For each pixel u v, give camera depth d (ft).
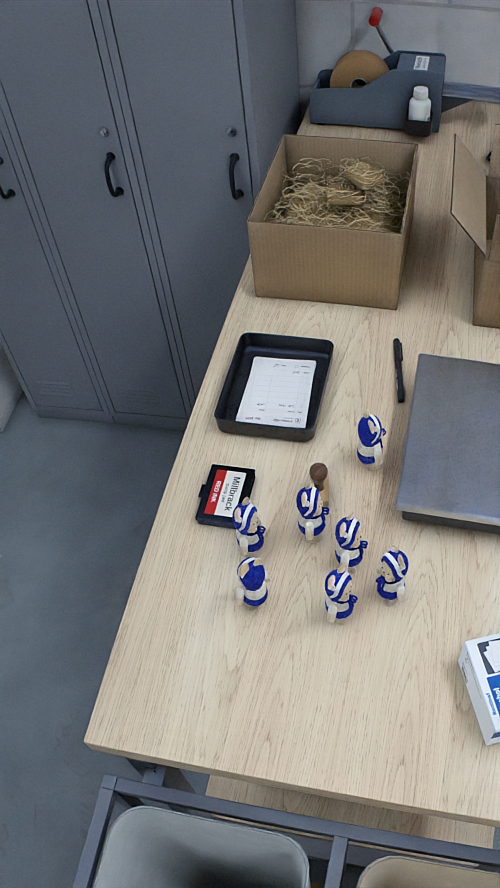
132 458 7.531
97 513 7.266
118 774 6.125
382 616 3.288
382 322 4.075
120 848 3.387
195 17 3.806
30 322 6.526
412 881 3.520
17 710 6.429
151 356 6.675
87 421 7.802
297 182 4.443
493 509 3.256
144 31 3.928
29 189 5.175
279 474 3.654
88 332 6.528
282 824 3.257
